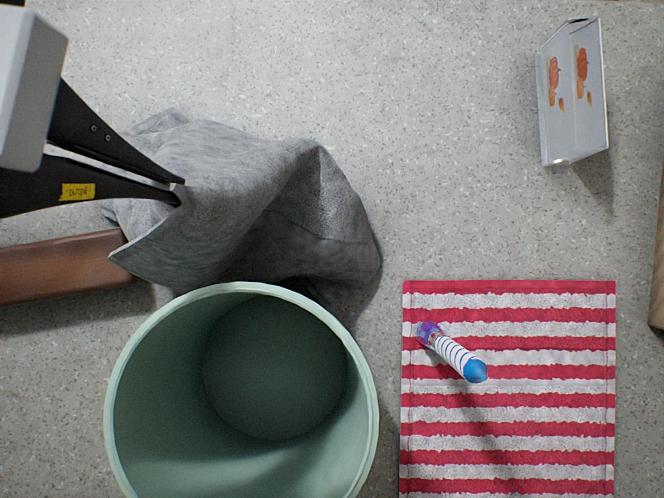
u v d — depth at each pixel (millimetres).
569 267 512
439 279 512
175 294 512
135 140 469
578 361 505
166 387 422
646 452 506
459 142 516
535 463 502
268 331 507
